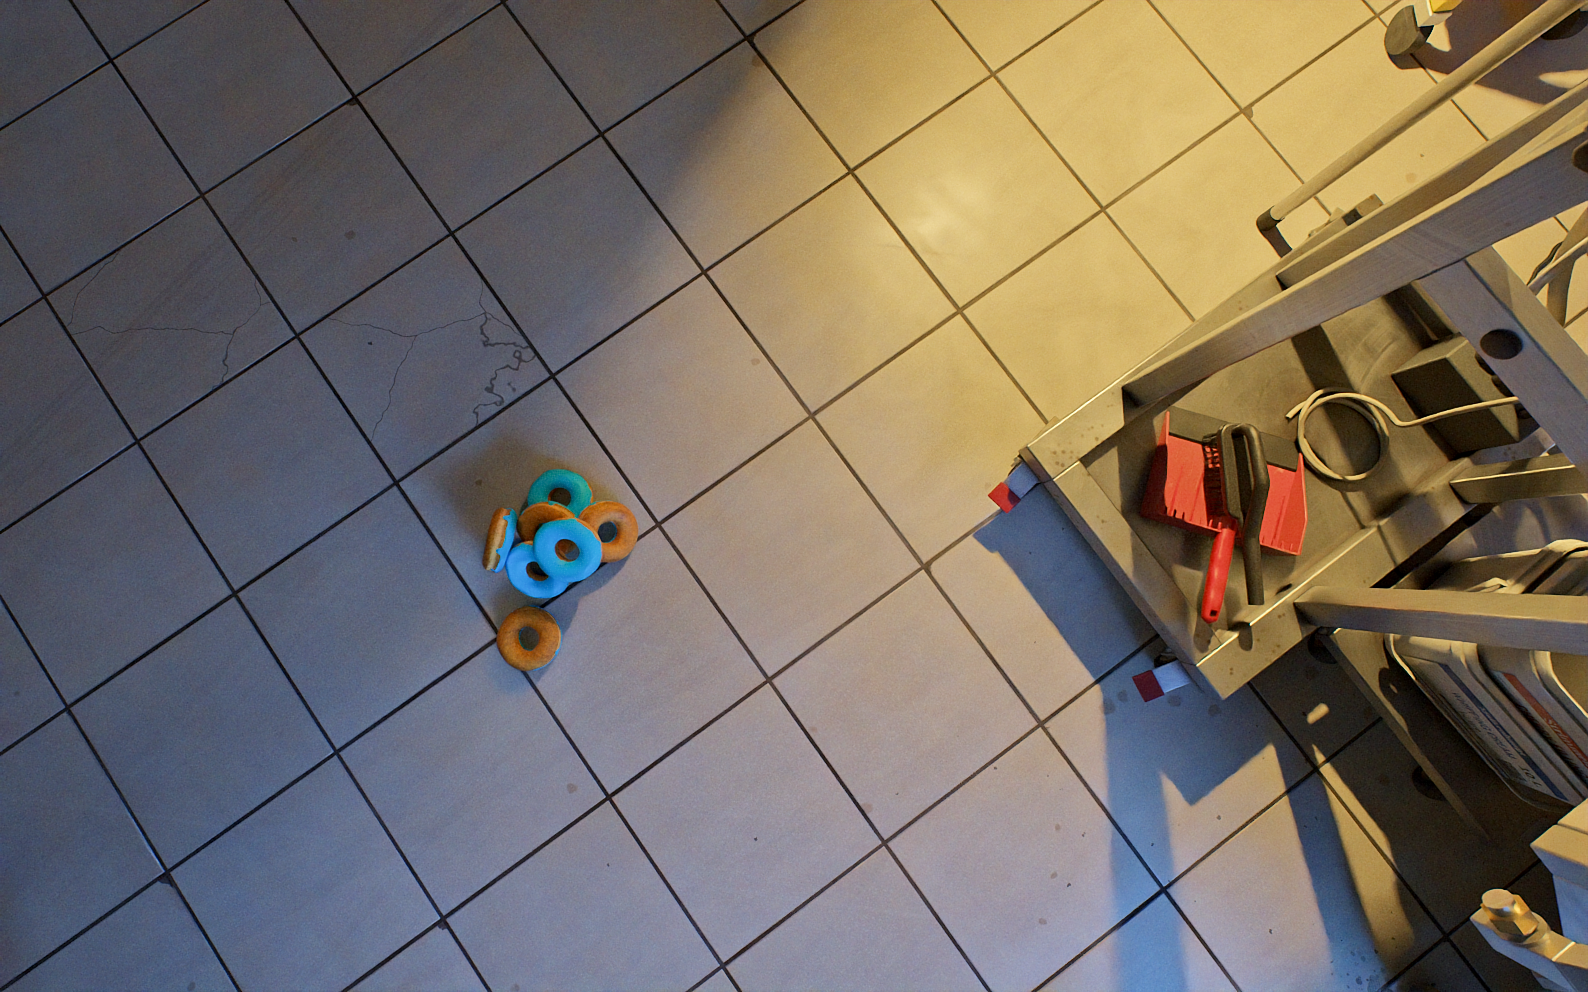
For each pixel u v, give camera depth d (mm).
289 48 1184
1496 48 759
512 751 1065
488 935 1037
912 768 1063
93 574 1092
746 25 1189
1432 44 1186
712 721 1072
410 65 1181
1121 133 1169
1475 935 1038
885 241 1149
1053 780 1061
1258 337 718
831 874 1047
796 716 1072
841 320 1135
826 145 1167
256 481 1108
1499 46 756
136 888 1044
